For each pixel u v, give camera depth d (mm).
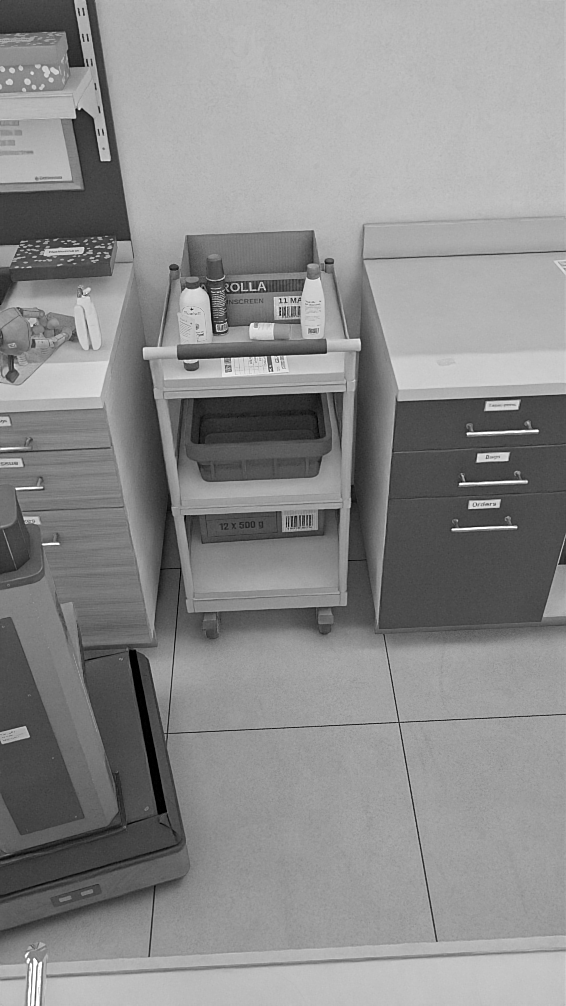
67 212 2063
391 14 1820
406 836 1853
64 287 2036
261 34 1835
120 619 2108
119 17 1802
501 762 1991
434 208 2112
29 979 188
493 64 1895
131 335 2061
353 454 2628
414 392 1685
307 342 1608
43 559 1178
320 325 1861
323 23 1826
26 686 1278
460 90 1929
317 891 1763
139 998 397
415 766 1988
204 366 1805
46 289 2030
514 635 2296
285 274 1859
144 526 2135
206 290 1877
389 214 2117
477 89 1929
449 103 1947
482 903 1736
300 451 1942
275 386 1756
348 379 1747
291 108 1940
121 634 2146
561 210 2129
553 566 2058
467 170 2052
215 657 2261
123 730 1788
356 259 2194
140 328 2215
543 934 1685
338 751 2025
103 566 1980
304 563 2269
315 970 405
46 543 1878
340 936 1692
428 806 1908
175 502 1954
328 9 1809
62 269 1929
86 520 1880
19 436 1718
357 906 1737
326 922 1714
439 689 2161
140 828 1630
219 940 1691
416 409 1727
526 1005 391
